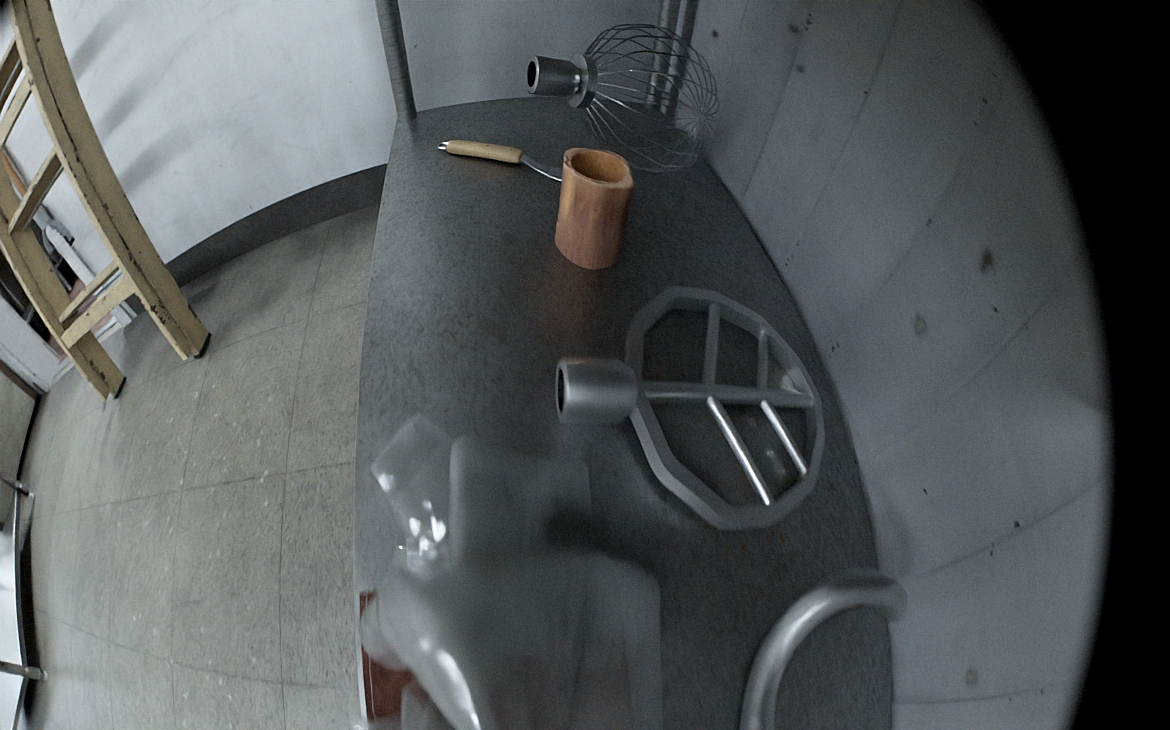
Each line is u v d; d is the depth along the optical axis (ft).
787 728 0.688
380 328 1.200
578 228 1.132
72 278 3.975
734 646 0.799
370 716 0.786
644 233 1.321
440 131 1.707
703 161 1.576
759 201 1.346
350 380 2.023
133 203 1.661
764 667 0.697
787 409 1.025
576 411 0.931
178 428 2.019
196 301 2.487
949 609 0.462
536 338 1.149
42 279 1.040
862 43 0.353
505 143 1.609
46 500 1.916
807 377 0.998
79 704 1.231
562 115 1.736
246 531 1.741
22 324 1.824
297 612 1.590
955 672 0.368
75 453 2.076
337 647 1.533
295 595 1.619
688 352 1.112
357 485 1.012
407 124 1.785
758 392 0.970
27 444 2.311
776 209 1.240
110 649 1.447
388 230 1.391
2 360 1.583
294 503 1.785
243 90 1.460
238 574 1.658
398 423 1.071
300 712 1.418
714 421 1.023
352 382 2.017
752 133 1.214
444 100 1.975
